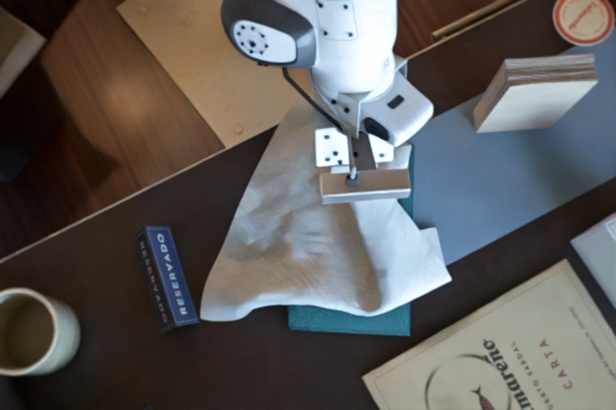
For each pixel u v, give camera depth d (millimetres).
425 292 1115
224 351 1125
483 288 1144
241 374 1120
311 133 1167
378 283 1093
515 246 1155
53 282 1141
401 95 941
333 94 927
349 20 853
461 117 1187
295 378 1119
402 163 1131
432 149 1178
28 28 1785
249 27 892
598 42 1207
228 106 2187
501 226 1158
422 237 1111
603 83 1198
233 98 2191
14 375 1118
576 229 1160
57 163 2168
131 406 1111
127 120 2191
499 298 1136
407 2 2259
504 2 1396
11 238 2130
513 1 1400
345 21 854
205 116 2182
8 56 1773
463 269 1149
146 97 2203
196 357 1124
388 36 885
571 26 1213
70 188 2156
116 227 1156
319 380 1119
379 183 900
